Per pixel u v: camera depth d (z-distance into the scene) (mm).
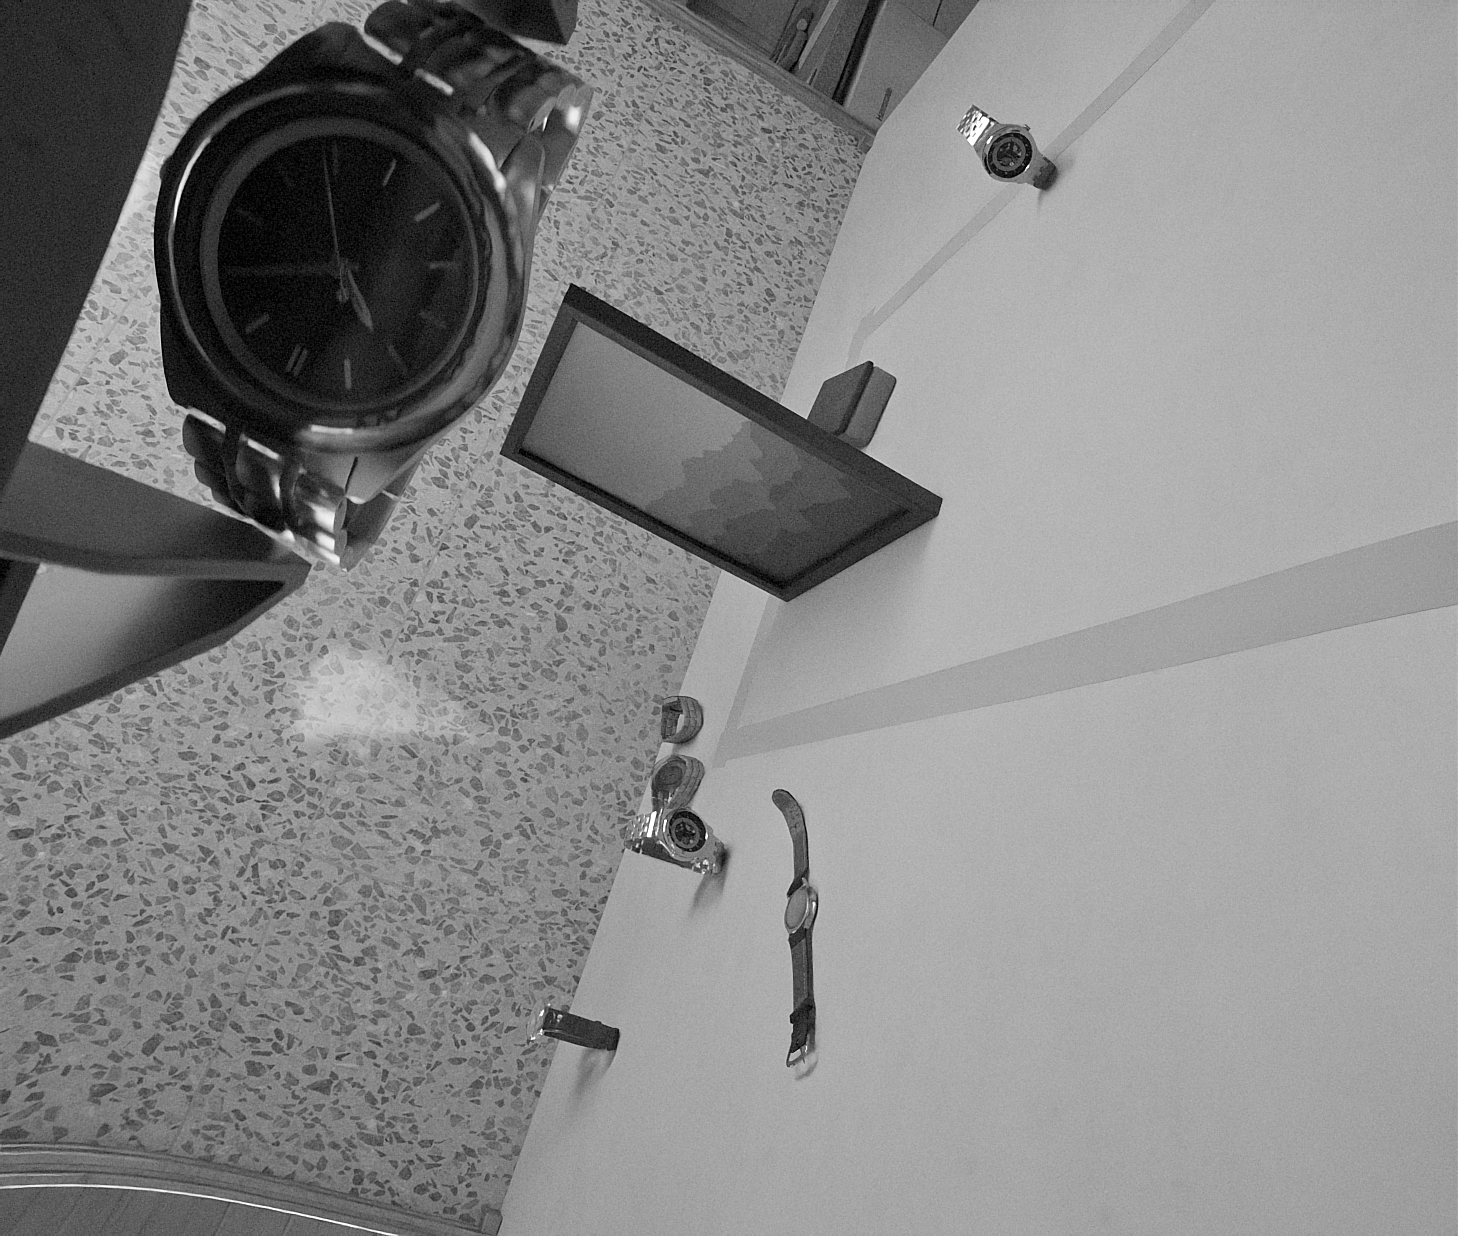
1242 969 296
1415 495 309
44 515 78
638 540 1082
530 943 947
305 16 1049
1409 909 259
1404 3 438
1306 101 457
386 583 962
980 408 651
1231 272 449
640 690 1047
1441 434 312
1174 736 367
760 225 1242
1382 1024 254
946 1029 418
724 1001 635
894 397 818
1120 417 490
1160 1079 306
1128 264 543
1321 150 430
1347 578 319
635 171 1182
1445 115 383
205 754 865
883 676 617
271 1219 1440
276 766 888
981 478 607
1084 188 638
